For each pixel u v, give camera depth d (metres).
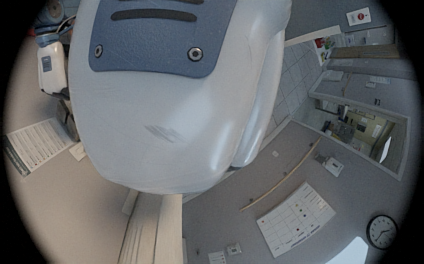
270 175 1.260
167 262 0.107
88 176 0.210
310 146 1.037
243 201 1.238
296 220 0.585
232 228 0.986
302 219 0.546
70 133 0.181
